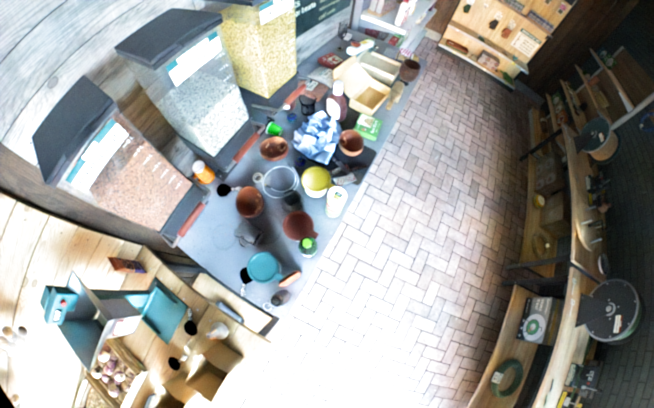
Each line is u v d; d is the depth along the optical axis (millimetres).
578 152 1473
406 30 1464
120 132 256
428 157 2144
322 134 1041
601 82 1568
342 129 1102
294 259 827
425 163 2110
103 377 386
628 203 1014
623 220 1024
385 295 1576
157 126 588
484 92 2821
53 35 144
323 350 1352
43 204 262
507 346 1281
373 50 1364
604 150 1216
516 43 2473
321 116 1084
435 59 2954
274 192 924
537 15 1885
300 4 879
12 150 140
